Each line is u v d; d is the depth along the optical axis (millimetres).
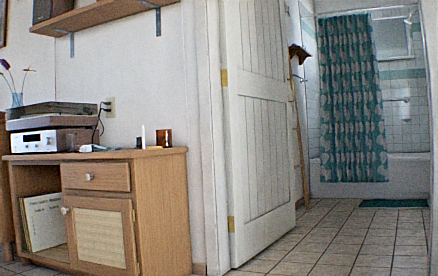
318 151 4428
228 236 1986
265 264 2042
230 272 1949
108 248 1668
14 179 2029
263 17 2428
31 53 2515
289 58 3361
